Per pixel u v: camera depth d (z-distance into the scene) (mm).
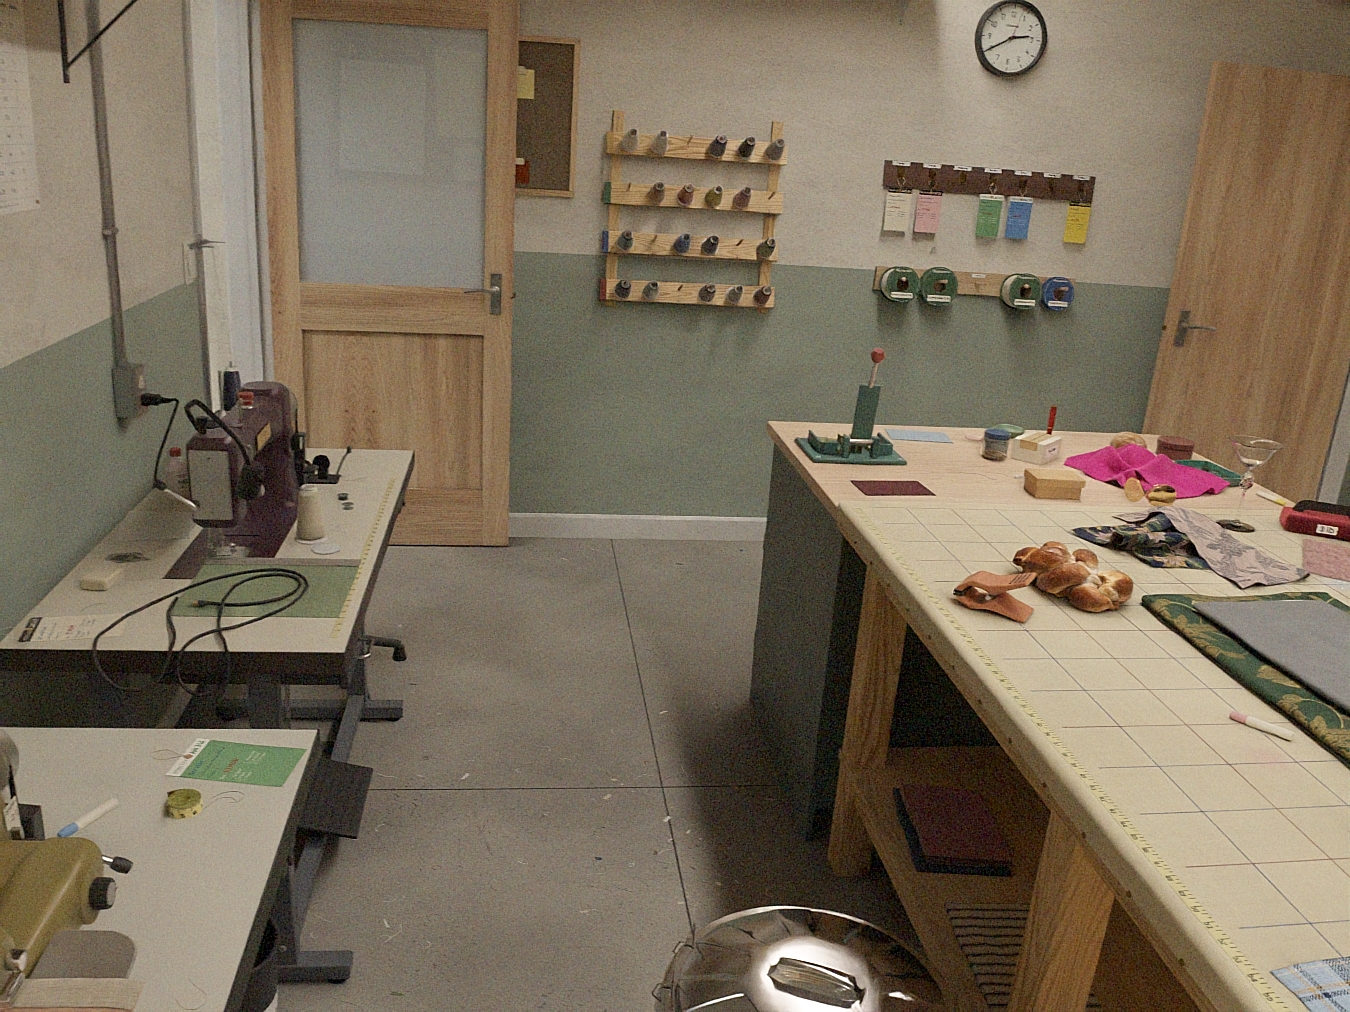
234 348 4025
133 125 2499
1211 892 1140
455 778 2817
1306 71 4120
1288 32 4205
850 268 4317
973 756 2511
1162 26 4142
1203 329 4431
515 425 4365
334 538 2282
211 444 2007
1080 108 4212
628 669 3458
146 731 1529
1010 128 4207
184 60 2852
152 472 2714
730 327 4338
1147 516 2271
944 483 2594
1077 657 1678
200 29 3751
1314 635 1738
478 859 2510
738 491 4573
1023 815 2294
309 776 1497
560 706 3208
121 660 1757
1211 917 1100
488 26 3738
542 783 2823
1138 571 2054
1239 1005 999
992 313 4448
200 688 2408
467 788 2778
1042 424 4639
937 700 2570
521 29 3882
